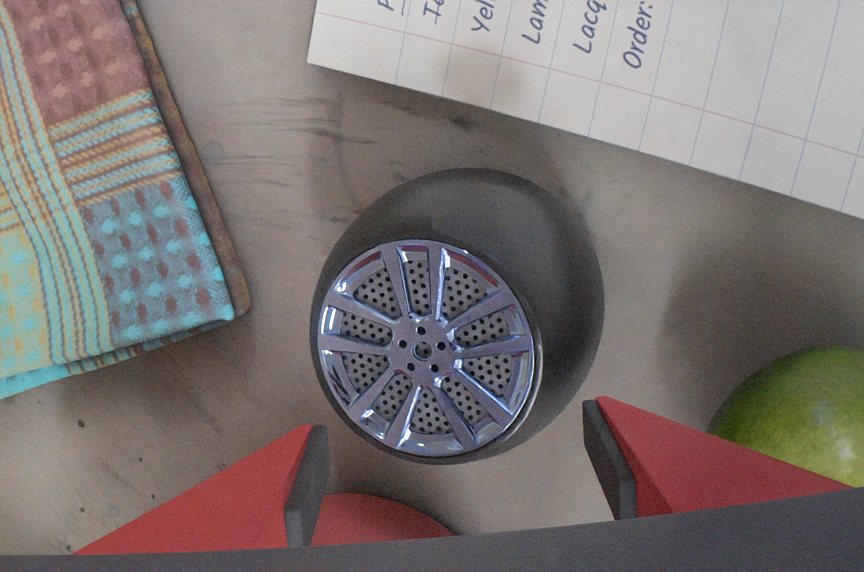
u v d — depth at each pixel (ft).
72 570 0.227
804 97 0.635
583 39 0.710
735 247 0.698
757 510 0.194
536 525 0.822
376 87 0.822
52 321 0.982
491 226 0.644
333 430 0.906
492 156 0.784
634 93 0.699
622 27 0.694
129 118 0.882
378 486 0.893
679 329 0.732
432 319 0.655
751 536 0.184
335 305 0.689
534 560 0.195
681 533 0.192
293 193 0.880
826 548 0.170
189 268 0.886
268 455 0.445
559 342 0.630
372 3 0.788
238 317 0.933
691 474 0.326
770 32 0.639
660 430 0.386
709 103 0.672
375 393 0.686
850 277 0.656
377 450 0.887
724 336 0.714
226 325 0.941
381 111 0.824
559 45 0.720
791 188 0.652
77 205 0.949
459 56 0.762
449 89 0.771
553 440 0.801
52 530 1.110
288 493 0.409
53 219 0.967
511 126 0.771
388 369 0.678
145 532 0.358
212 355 0.956
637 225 0.735
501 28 0.740
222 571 0.216
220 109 0.899
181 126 0.901
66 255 0.970
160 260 0.902
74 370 0.981
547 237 0.655
